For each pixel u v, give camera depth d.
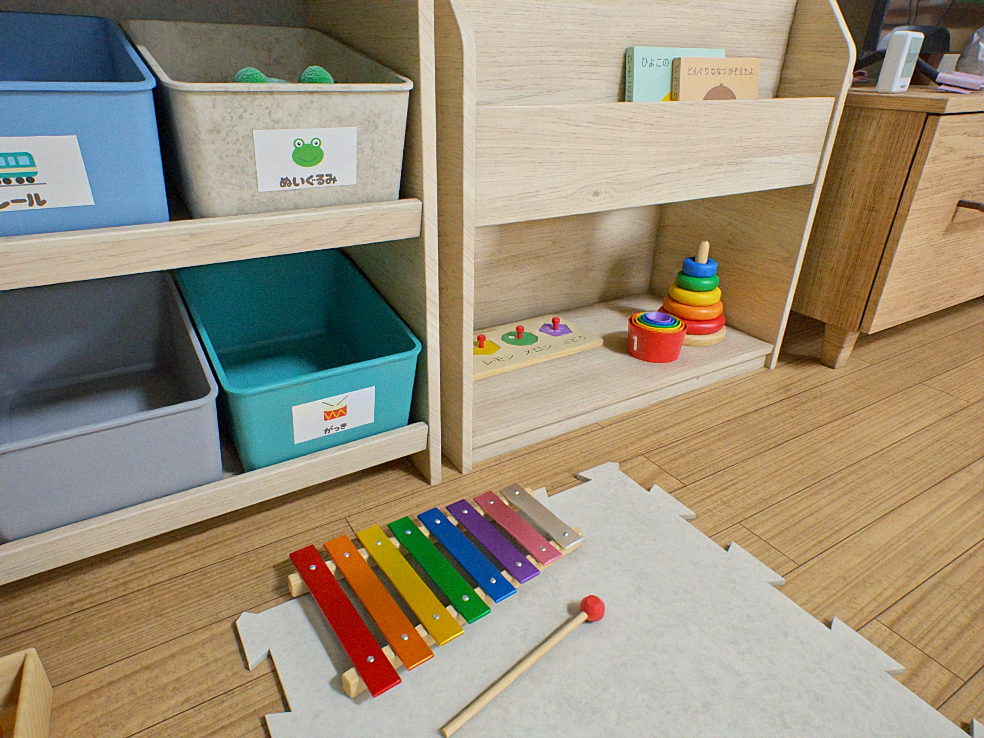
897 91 0.871
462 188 0.610
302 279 0.813
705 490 0.748
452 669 0.514
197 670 0.518
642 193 0.743
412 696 0.492
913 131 0.835
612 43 0.746
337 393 0.623
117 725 0.476
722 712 0.487
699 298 0.995
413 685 0.501
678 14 0.780
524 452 0.809
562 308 1.139
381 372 0.638
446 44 0.577
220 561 0.626
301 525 0.675
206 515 0.606
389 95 0.530
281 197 0.533
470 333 0.683
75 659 0.525
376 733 0.465
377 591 0.557
